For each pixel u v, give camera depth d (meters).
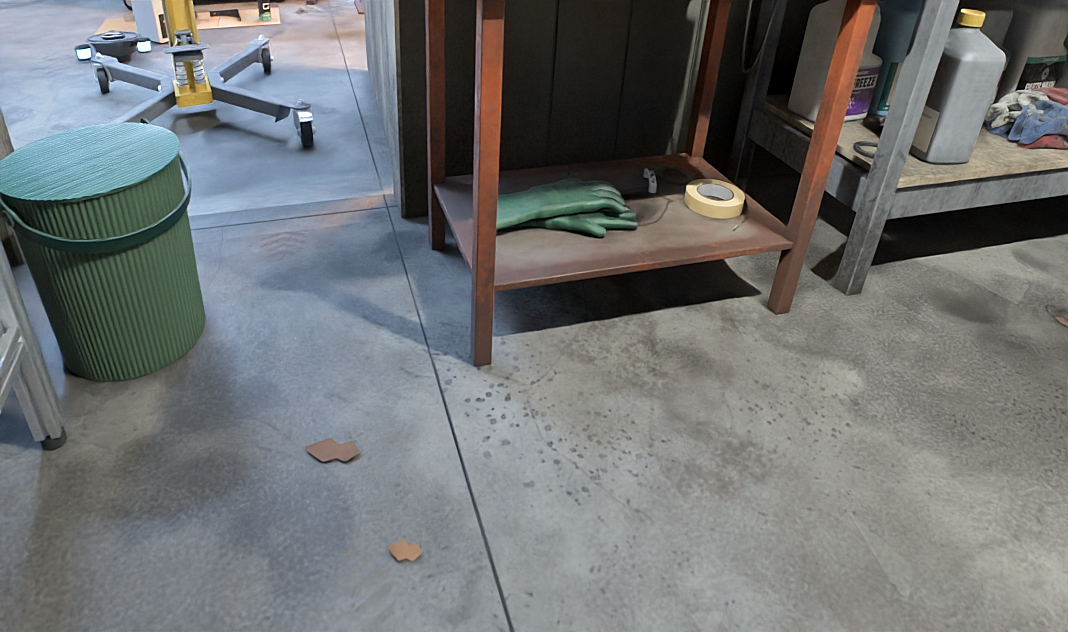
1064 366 1.303
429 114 1.462
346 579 0.919
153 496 1.024
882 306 1.462
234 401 1.195
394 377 1.254
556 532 0.986
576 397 1.218
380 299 1.455
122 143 1.215
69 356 1.224
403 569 0.933
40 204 1.042
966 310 1.454
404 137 1.646
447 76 1.601
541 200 1.364
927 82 1.266
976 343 1.360
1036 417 1.187
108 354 1.197
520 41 1.606
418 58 1.563
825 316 1.429
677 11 1.672
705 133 1.665
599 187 1.407
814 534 0.986
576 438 1.137
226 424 1.149
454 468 1.081
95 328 1.167
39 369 1.047
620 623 0.873
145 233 1.124
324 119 2.312
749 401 1.215
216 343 1.325
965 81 1.349
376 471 1.073
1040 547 0.968
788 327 1.395
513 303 1.451
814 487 1.057
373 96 2.509
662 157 1.682
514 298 1.466
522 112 1.695
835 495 1.044
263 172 1.963
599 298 1.471
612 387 1.241
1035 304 1.477
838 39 1.179
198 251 1.604
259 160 2.032
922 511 1.020
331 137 2.183
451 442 1.126
